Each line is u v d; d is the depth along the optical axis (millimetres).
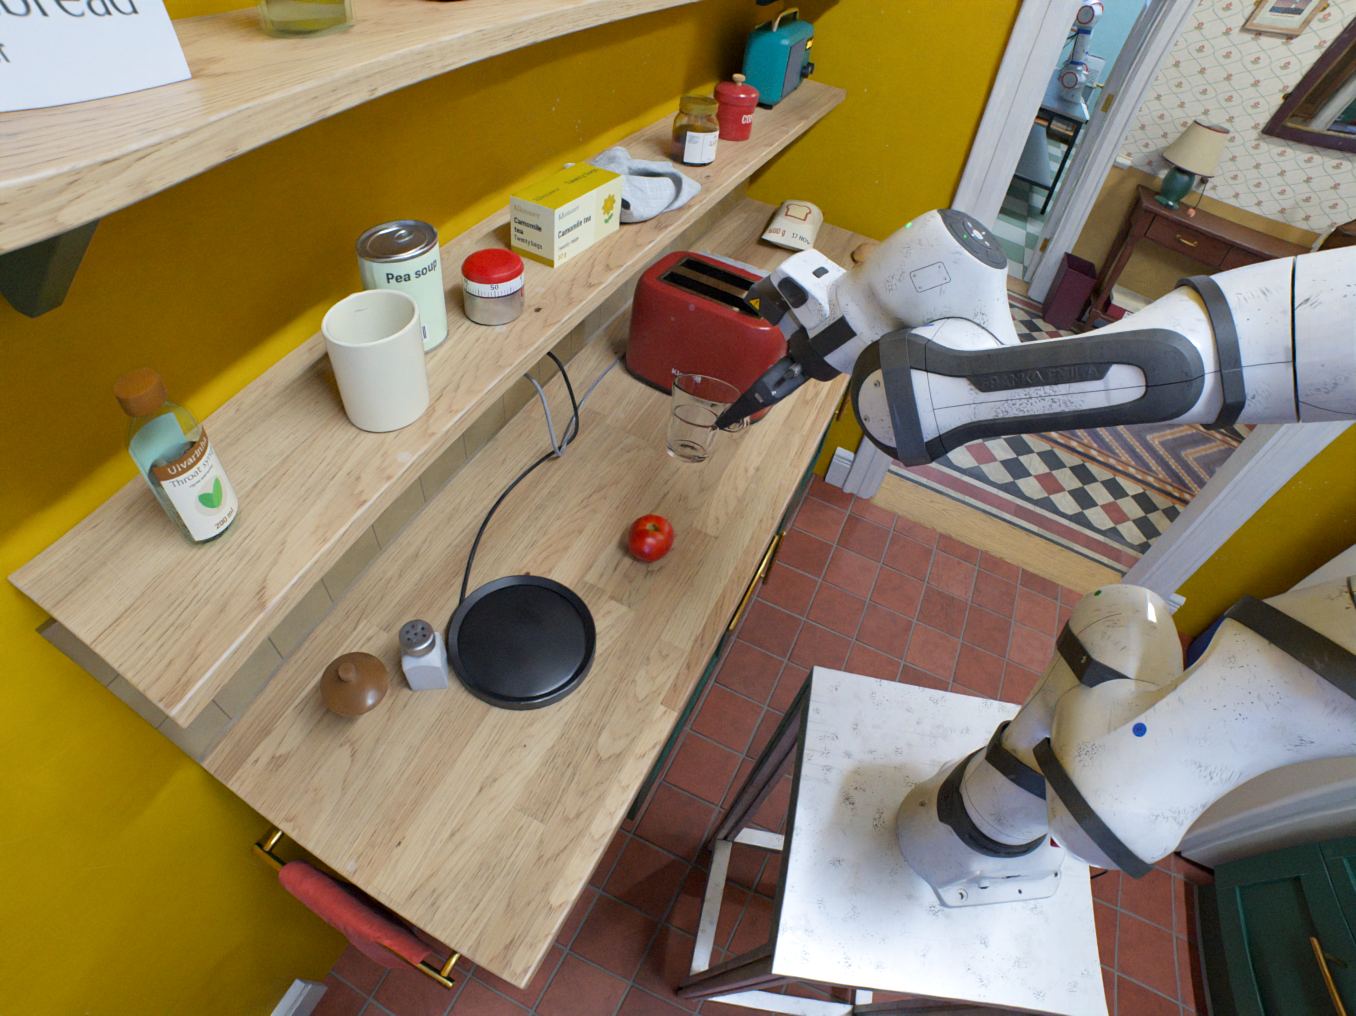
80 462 451
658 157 1015
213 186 467
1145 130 2700
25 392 396
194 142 261
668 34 1029
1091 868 1535
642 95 1052
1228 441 2887
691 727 1741
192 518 437
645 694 821
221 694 688
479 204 810
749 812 1251
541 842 688
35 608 454
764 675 1862
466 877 651
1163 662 474
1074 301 3195
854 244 1659
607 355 1244
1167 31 2419
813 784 778
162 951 731
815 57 1491
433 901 629
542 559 935
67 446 436
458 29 387
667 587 928
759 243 1597
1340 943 1101
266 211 527
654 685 830
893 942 656
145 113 263
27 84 249
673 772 1654
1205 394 370
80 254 312
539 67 782
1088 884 705
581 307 720
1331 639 346
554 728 779
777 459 1112
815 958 642
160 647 408
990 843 609
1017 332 3235
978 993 621
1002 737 601
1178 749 399
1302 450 1506
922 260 518
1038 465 2572
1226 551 1815
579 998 1272
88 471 460
